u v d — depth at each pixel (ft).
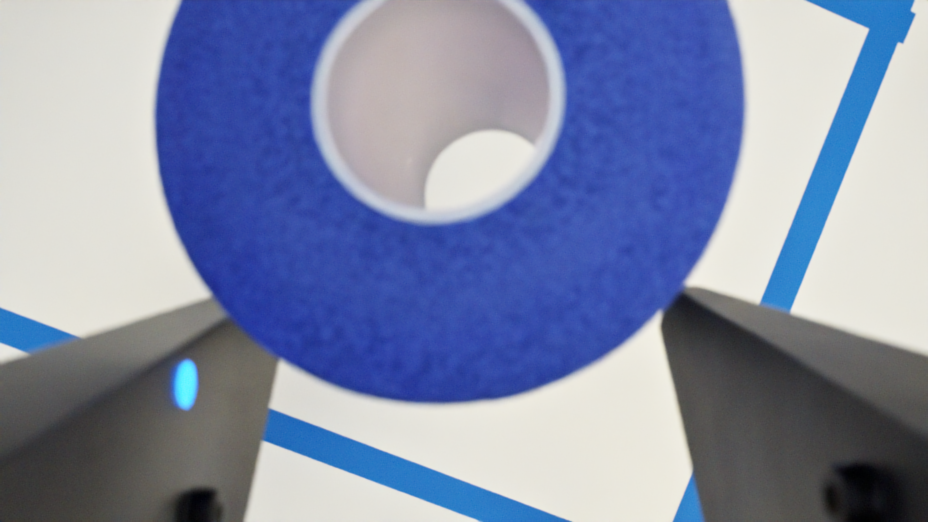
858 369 0.259
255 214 0.304
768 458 0.297
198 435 0.310
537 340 0.288
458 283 0.292
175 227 0.312
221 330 0.340
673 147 0.288
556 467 1.575
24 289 1.513
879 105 1.562
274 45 0.308
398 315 0.294
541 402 1.567
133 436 0.250
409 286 0.294
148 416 0.261
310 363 0.297
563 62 0.294
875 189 1.571
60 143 1.501
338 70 0.313
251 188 0.304
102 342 0.298
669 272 0.286
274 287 0.301
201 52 0.313
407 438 1.559
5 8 1.483
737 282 1.570
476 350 0.291
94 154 1.504
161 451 0.273
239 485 0.367
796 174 1.563
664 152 0.288
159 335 0.310
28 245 1.509
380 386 0.293
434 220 0.294
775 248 1.569
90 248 1.514
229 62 0.310
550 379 0.289
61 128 1.499
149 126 1.506
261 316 0.303
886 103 1.562
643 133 0.289
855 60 1.555
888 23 1.553
